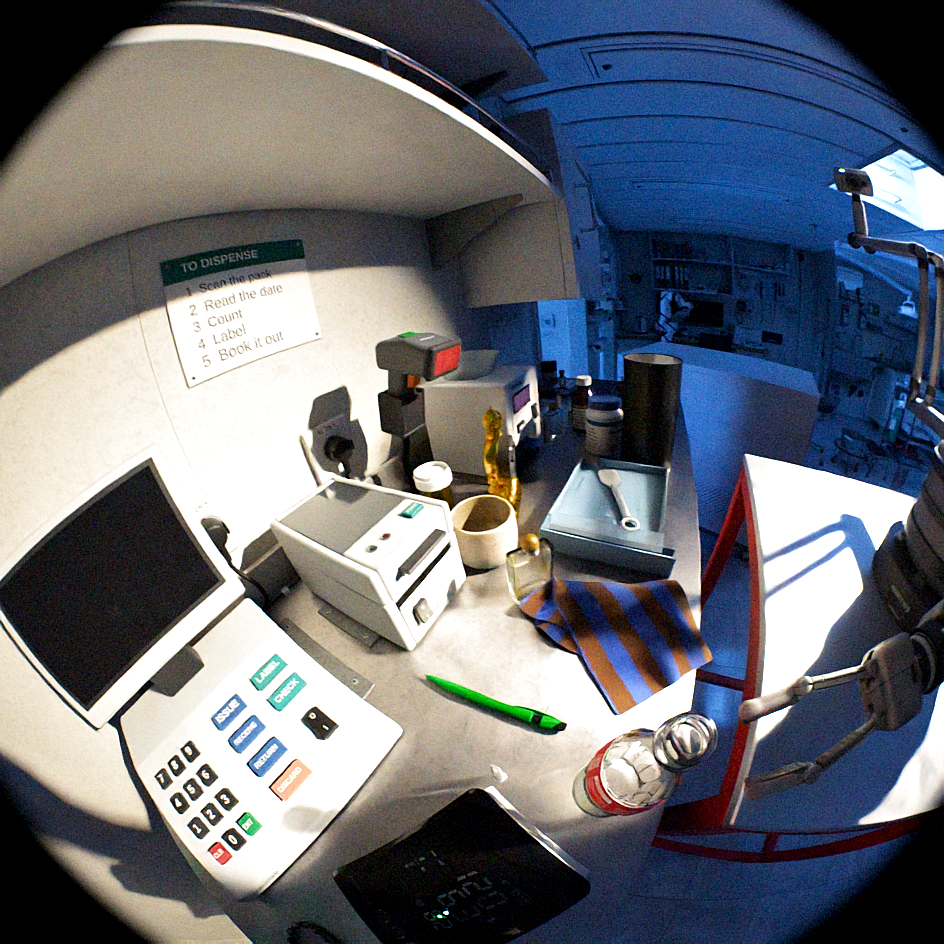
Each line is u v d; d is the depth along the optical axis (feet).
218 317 0.907
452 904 0.244
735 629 3.276
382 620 0.930
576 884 0.242
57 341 0.361
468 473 1.978
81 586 0.397
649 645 0.816
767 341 9.137
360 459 1.745
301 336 1.269
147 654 0.539
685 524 1.310
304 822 0.420
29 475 0.336
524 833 0.366
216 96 0.183
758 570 0.923
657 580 1.086
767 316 8.729
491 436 1.380
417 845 0.375
